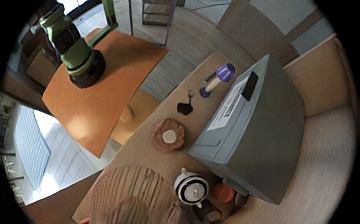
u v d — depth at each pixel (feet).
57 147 3.072
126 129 3.883
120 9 4.931
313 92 0.649
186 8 5.938
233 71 0.810
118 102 1.220
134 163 1.065
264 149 0.561
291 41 2.930
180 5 5.821
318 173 0.396
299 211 0.350
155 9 4.293
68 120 1.040
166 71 4.589
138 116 4.041
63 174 2.925
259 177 0.526
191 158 1.181
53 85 1.021
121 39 1.363
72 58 0.720
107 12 0.811
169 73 4.598
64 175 2.932
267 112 0.613
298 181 0.606
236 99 0.952
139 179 1.044
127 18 4.830
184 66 4.797
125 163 1.047
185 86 1.305
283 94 0.708
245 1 2.984
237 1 3.298
